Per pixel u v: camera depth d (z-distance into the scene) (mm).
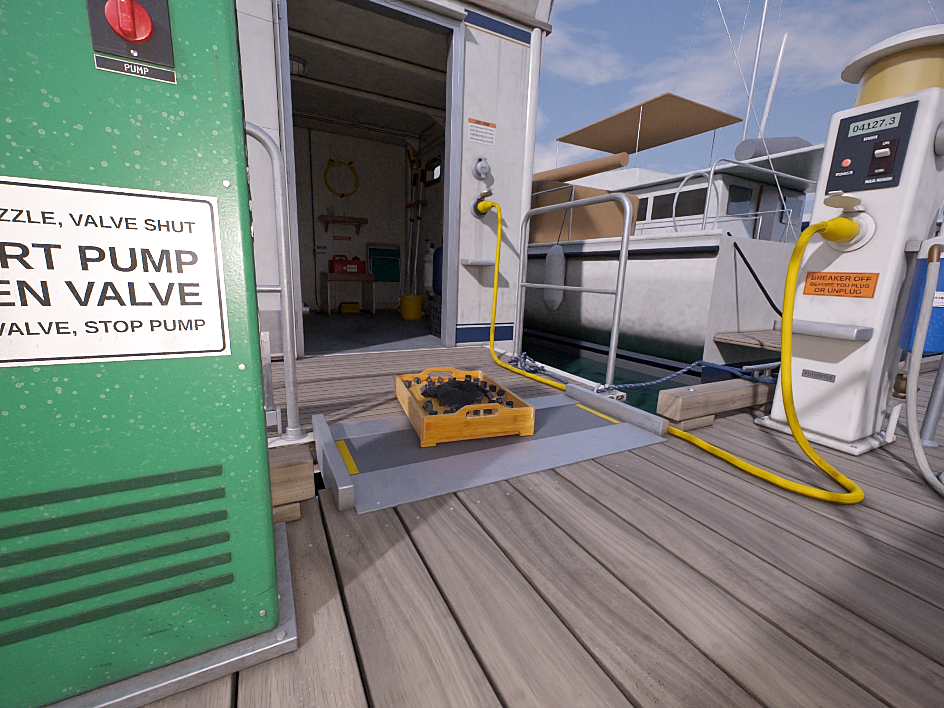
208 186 420
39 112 355
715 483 1049
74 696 459
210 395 459
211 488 479
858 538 843
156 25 375
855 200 1153
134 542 454
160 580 474
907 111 1113
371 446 1190
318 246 4554
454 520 853
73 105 363
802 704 506
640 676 534
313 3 2242
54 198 369
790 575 733
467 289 2742
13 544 406
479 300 2801
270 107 1930
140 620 473
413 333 3309
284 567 672
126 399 424
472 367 2213
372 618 607
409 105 3505
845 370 1273
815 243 1320
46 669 440
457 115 2460
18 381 383
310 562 717
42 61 349
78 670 454
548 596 660
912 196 1125
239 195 434
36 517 410
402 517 858
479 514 877
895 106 1133
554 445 1236
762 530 857
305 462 816
